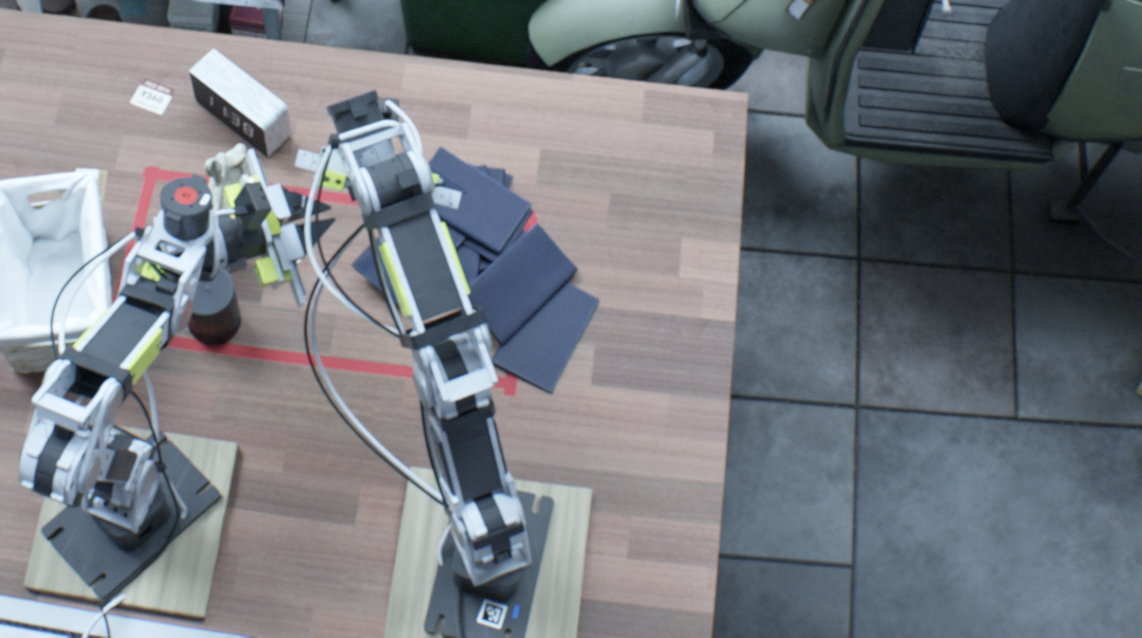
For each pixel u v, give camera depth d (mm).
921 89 3215
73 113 2687
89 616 2269
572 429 2401
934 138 3164
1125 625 2949
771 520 3088
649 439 2390
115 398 1981
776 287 3338
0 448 2396
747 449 3164
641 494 2347
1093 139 3126
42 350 2401
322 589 2284
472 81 2706
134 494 2190
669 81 3282
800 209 3428
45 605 2277
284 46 2746
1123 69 2875
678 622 2249
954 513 3081
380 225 1998
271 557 2309
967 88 3214
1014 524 3064
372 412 2420
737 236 2554
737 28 2967
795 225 3410
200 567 2286
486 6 3451
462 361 2035
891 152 3212
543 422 2407
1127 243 3365
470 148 2643
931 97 3210
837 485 3120
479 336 1987
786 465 3144
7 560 2308
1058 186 3439
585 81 2702
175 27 3188
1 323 2351
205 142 2656
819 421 3189
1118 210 3405
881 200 3433
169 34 2762
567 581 2267
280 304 2511
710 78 3396
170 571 2283
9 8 3173
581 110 2674
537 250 2505
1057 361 3235
